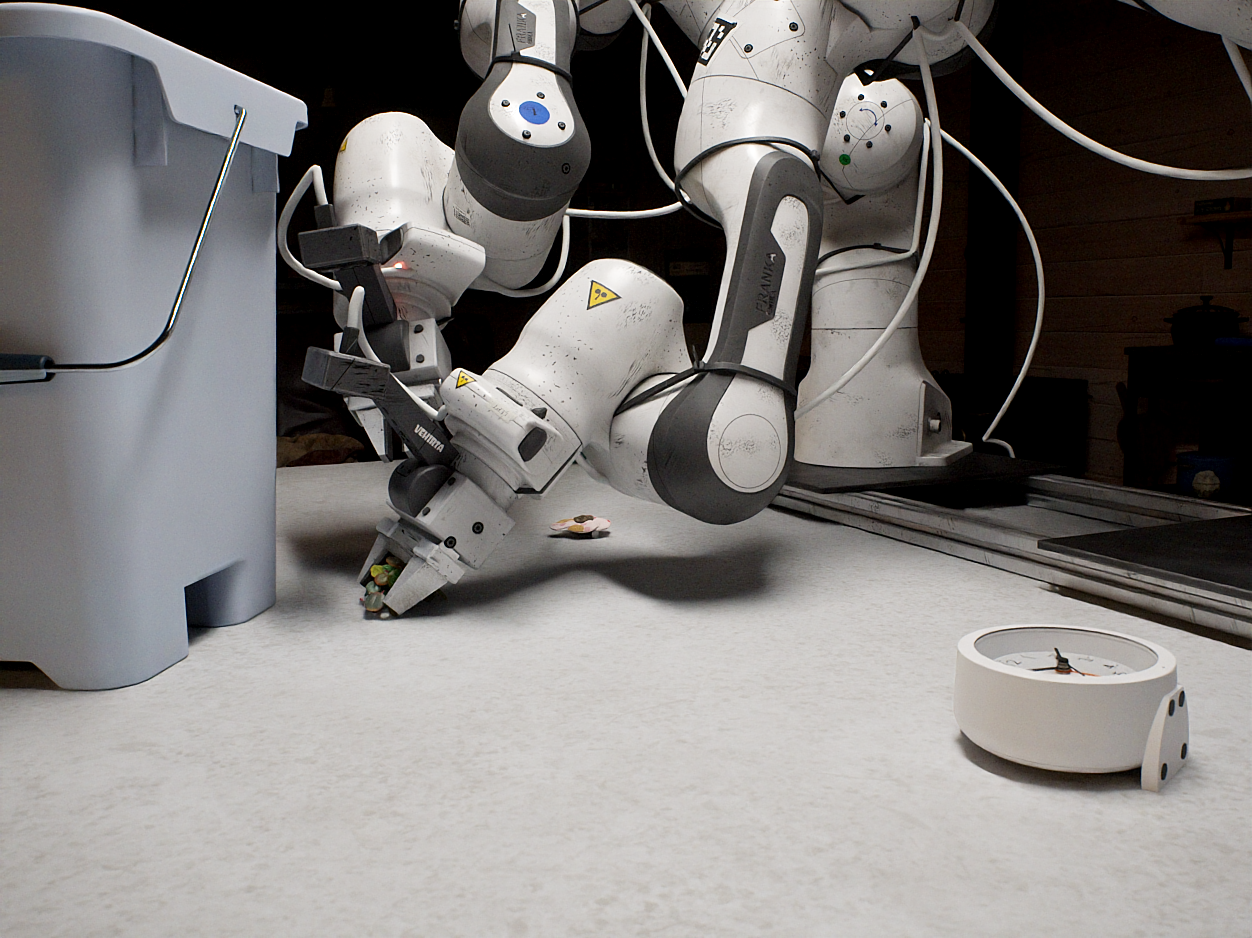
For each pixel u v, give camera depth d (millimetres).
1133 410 3296
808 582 828
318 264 729
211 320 676
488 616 749
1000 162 3618
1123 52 3630
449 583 844
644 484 788
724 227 786
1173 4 724
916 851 415
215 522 694
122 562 602
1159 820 437
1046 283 4003
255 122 669
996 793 463
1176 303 3516
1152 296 3596
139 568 612
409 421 740
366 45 7142
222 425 697
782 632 700
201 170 655
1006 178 3627
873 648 664
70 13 510
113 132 567
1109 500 1033
